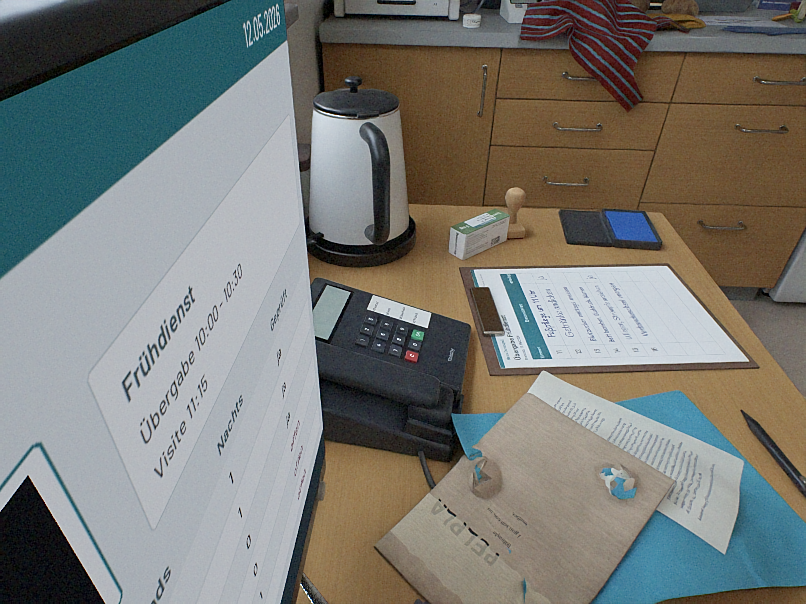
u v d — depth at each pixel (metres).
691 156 1.667
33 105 0.089
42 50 0.093
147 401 0.131
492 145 1.679
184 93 0.140
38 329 0.093
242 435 0.203
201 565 0.171
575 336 0.680
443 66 1.545
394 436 0.519
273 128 0.219
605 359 0.647
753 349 0.673
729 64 1.513
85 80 0.101
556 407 0.587
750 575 0.418
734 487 0.493
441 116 1.627
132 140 0.118
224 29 0.164
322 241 0.813
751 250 1.847
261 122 0.203
